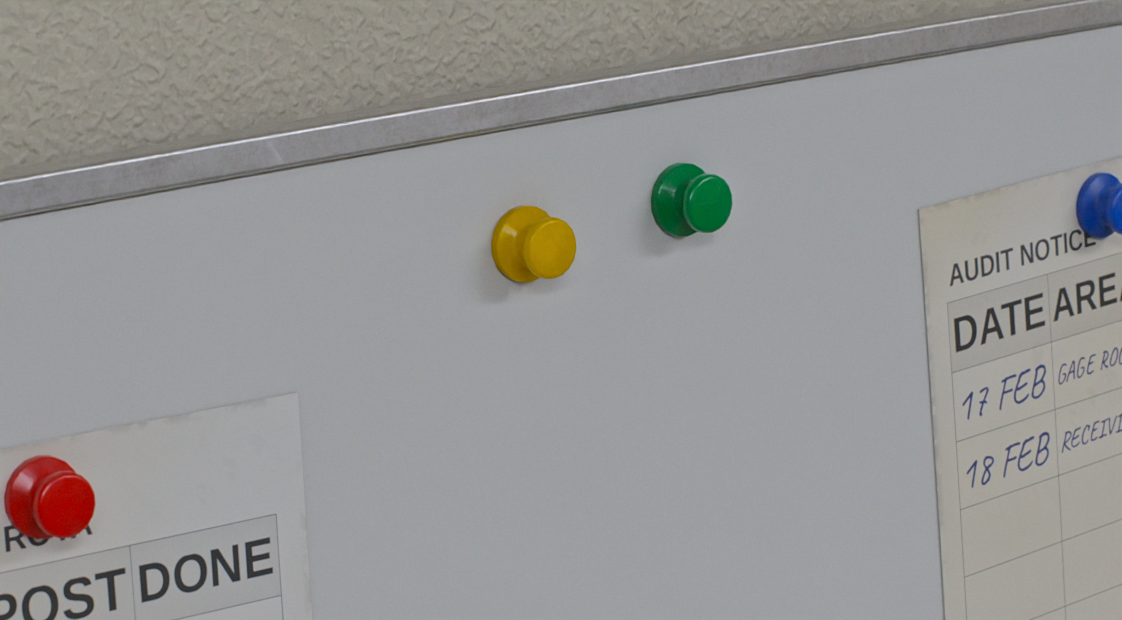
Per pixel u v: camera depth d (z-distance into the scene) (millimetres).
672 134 1299
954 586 1429
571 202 1272
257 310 1188
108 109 1160
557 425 1281
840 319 1368
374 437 1228
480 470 1260
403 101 1239
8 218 1120
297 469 1206
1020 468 1446
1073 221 1448
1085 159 1450
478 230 1246
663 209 1294
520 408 1269
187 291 1169
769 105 1329
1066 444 1463
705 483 1333
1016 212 1425
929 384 1405
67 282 1138
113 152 1155
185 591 1182
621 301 1294
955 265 1405
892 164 1376
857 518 1389
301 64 1208
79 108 1152
